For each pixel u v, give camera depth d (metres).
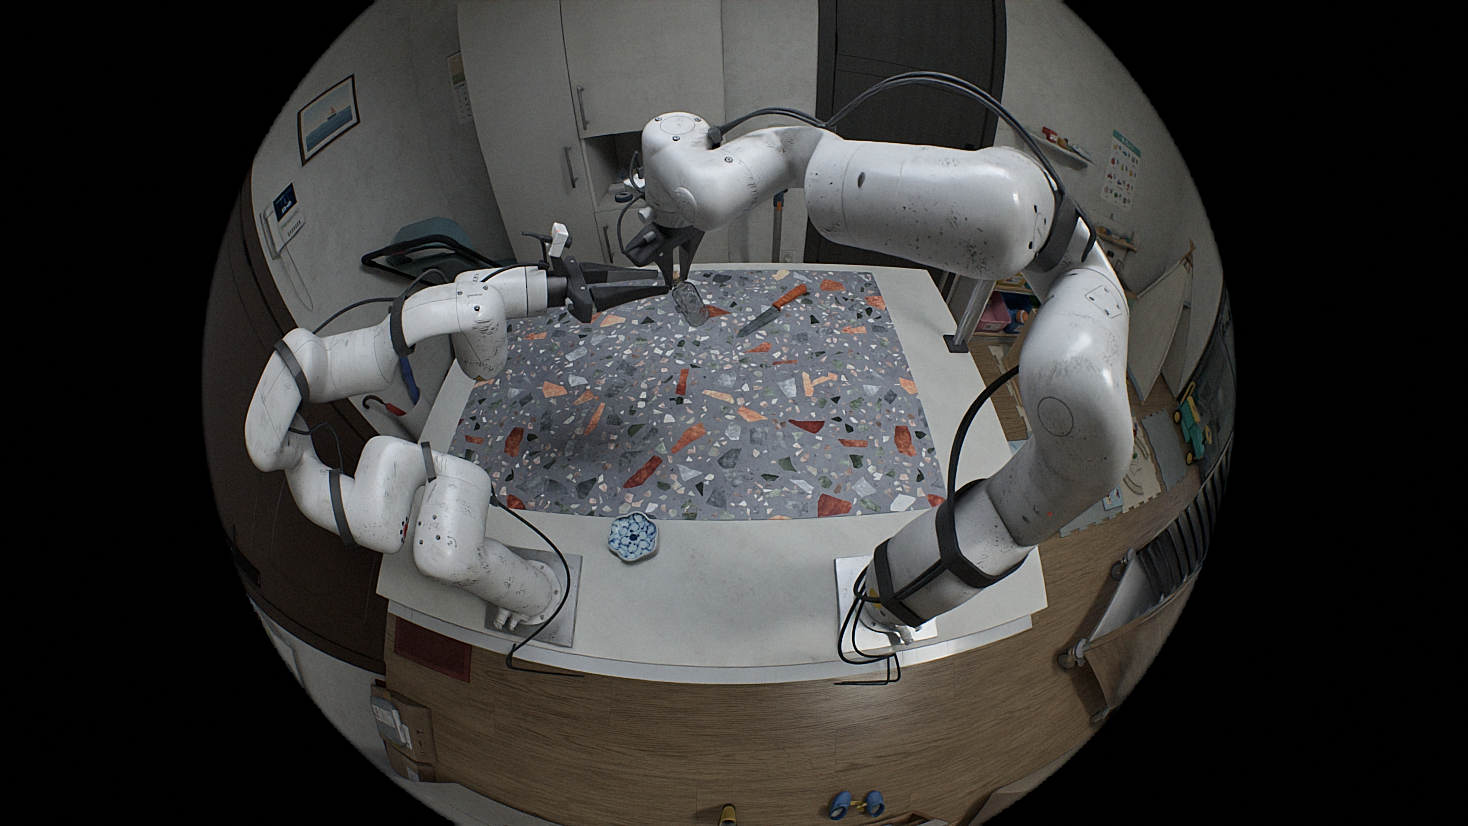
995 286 1.796
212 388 0.335
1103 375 0.150
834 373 0.953
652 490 0.782
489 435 0.869
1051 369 0.175
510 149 1.230
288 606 0.554
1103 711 0.481
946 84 0.214
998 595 0.591
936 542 0.284
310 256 0.891
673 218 0.472
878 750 0.919
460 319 0.400
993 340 2.128
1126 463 0.153
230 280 0.405
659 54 1.006
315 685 0.420
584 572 0.678
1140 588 0.839
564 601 0.585
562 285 0.547
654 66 1.039
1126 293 1.708
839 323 1.061
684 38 0.963
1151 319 1.659
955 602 0.270
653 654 0.584
